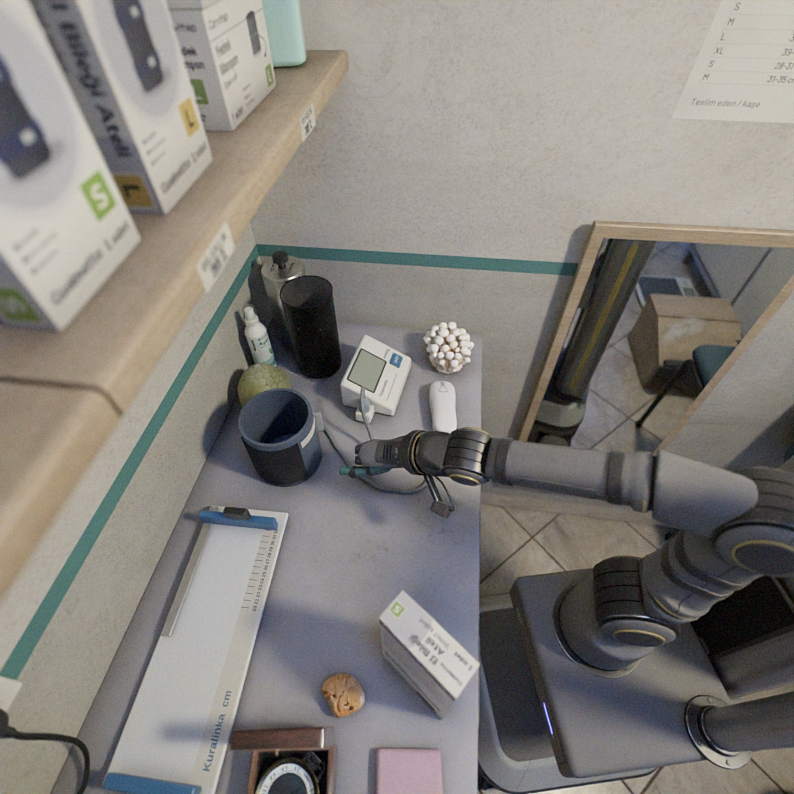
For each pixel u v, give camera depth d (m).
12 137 0.237
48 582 0.519
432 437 0.621
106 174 0.303
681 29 0.619
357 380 0.887
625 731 0.686
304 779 0.532
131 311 0.288
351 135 0.788
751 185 0.752
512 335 1.071
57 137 0.263
